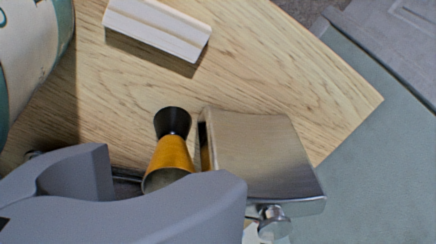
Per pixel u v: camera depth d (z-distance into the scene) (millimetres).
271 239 194
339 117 303
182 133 256
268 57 251
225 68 253
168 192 115
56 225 86
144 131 282
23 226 82
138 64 239
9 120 121
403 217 557
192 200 112
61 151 147
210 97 269
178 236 95
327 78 272
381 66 783
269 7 224
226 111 273
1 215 85
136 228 91
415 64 669
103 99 254
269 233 188
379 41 810
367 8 998
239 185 139
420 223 517
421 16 768
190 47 221
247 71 257
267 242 733
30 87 149
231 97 271
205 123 251
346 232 668
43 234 81
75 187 146
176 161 209
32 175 113
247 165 220
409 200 562
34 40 141
